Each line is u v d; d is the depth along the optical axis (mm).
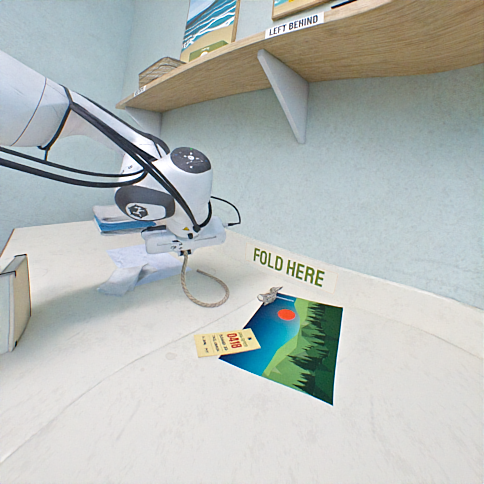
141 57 1452
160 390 268
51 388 264
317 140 616
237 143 813
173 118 1102
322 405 267
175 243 500
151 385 273
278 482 203
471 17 271
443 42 313
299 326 460
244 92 782
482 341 366
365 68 455
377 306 496
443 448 248
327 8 552
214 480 200
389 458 229
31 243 662
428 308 416
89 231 873
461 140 385
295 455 218
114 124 349
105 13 1482
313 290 618
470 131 374
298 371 327
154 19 1327
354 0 286
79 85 1445
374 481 214
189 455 212
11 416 246
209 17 882
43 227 821
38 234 743
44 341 323
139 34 1514
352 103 542
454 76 385
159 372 296
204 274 666
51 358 298
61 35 1321
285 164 688
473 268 379
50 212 1427
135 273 577
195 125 976
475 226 375
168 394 264
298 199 665
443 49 328
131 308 445
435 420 269
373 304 503
